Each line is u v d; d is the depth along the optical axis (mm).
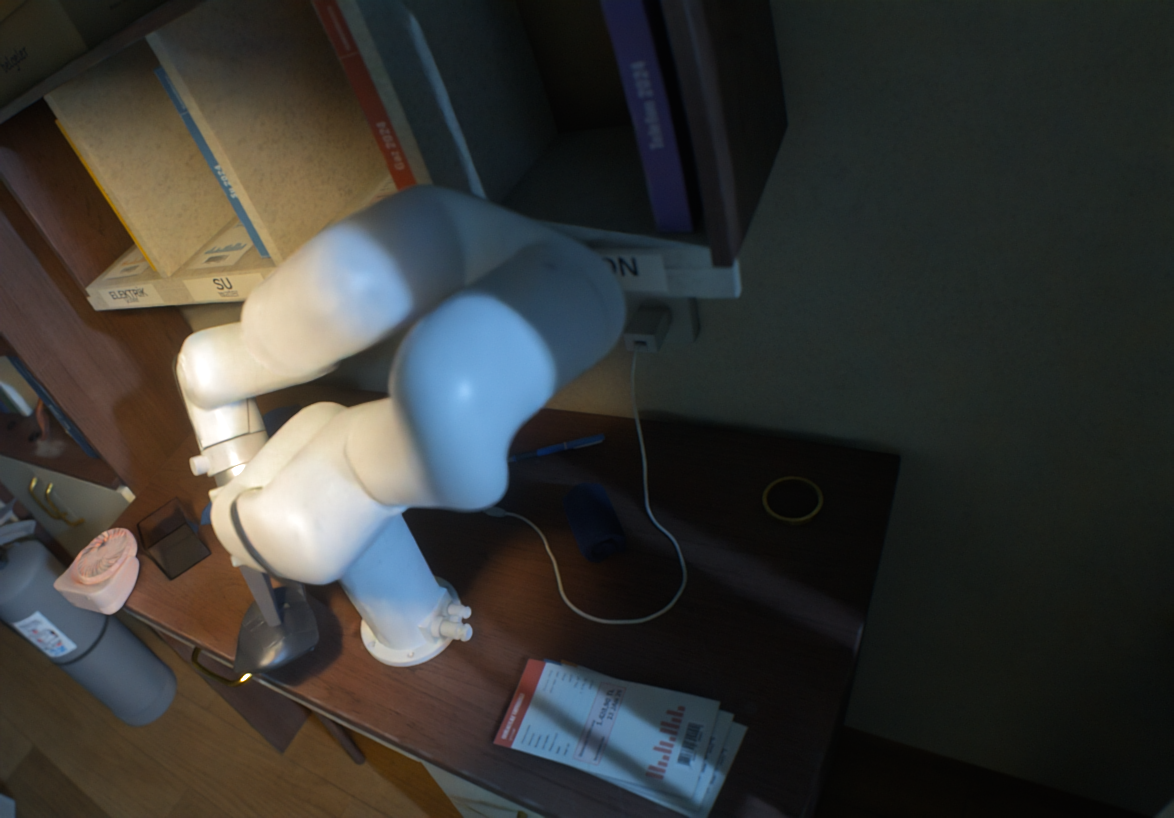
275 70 701
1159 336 418
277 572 629
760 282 679
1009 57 378
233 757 1828
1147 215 371
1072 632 677
